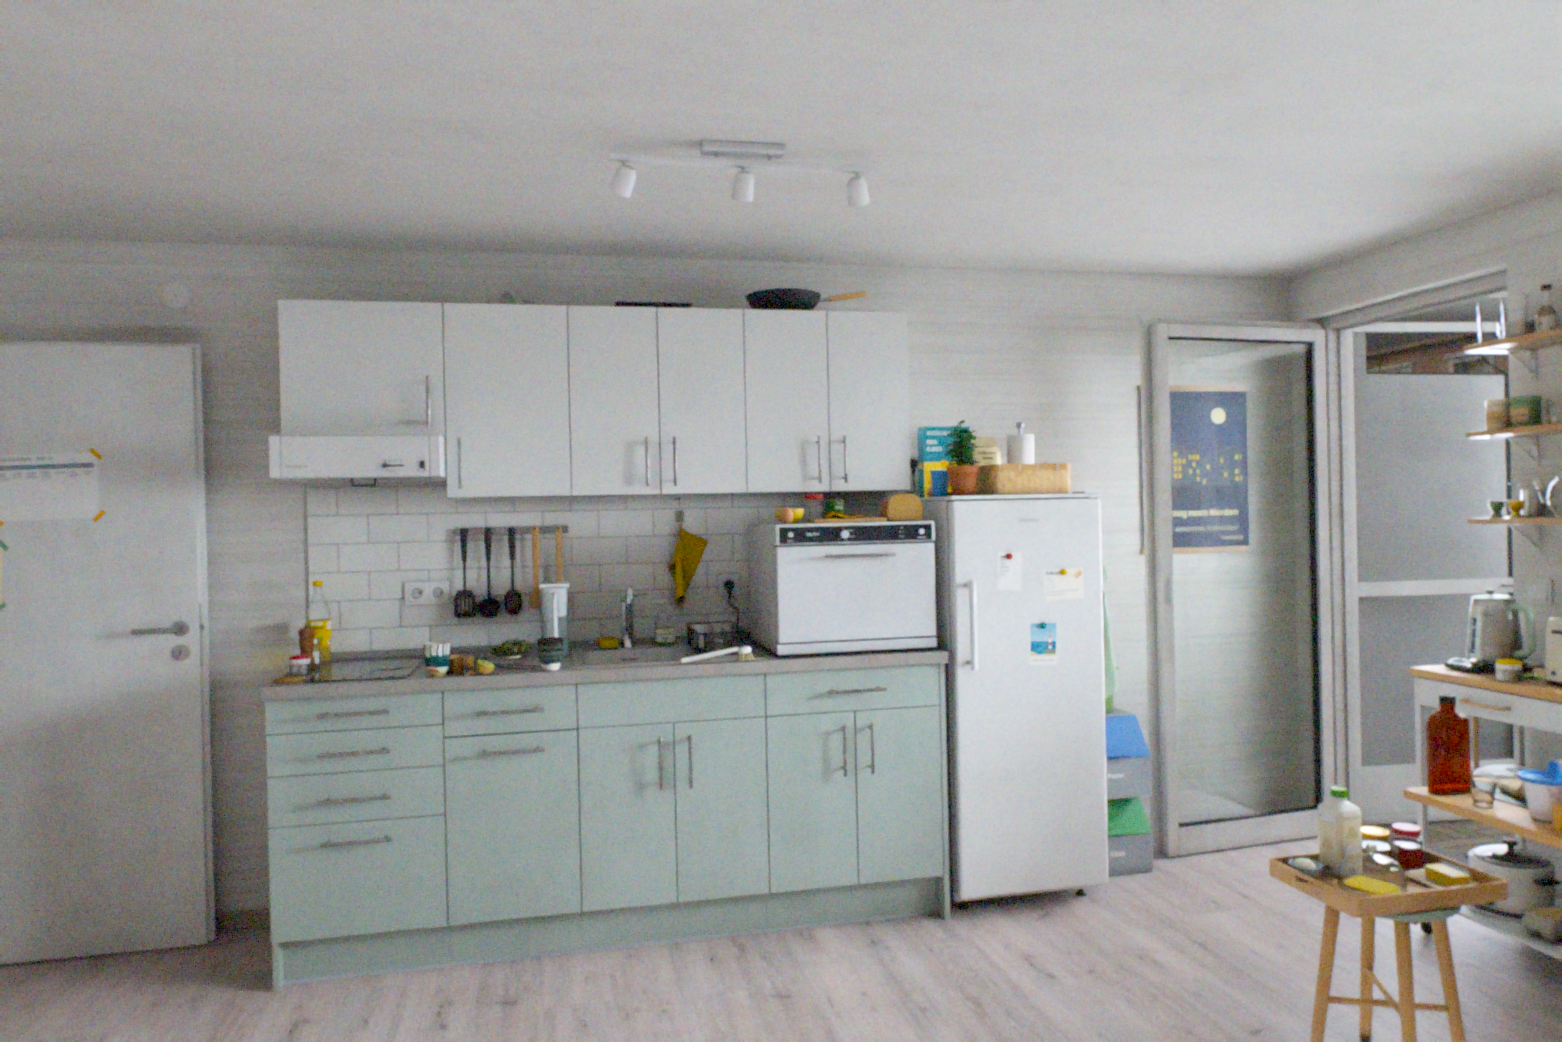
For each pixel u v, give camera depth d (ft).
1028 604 11.513
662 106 7.966
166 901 11.016
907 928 11.172
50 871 10.784
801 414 11.869
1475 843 13.496
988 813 11.407
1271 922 11.119
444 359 11.039
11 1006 9.796
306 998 9.828
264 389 11.666
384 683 10.042
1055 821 11.578
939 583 11.760
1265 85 7.819
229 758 11.582
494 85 7.516
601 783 10.579
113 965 10.669
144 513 10.978
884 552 11.230
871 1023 9.107
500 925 10.570
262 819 11.653
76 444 10.842
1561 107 8.388
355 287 11.873
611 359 11.412
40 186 9.497
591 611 12.403
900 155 9.174
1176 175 9.895
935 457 12.697
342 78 7.342
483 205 10.358
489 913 10.342
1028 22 6.725
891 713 11.240
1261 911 11.426
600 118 8.178
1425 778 10.691
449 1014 9.446
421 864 10.205
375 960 10.314
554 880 10.477
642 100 7.844
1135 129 8.669
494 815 10.354
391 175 9.407
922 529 11.296
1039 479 11.801
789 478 11.837
